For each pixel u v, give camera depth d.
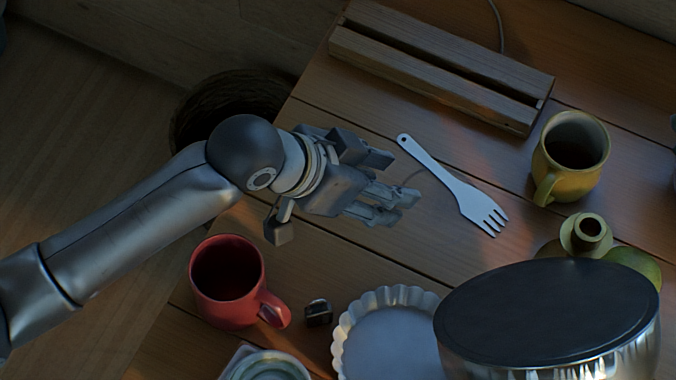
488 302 1.327
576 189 1.487
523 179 1.549
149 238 1.212
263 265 1.398
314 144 1.285
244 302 1.394
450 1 1.656
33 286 1.196
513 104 1.551
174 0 2.168
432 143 1.569
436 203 1.535
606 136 1.466
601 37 1.634
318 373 1.446
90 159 2.396
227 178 1.214
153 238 1.213
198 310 1.472
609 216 1.528
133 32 2.350
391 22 1.601
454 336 1.276
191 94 2.160
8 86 2.462
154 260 2.310
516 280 1.360
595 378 1.206
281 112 1.587
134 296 2.281
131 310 2.269
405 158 1.560
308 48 2.093
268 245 1.512
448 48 1.585
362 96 1.597
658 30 1.623
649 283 1.302
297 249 1.510
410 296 1.466
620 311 1.260
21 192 2.367
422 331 1.464
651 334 1.240
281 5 2.014
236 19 2.123
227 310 1.401
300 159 1.256
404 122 1.581
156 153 2.401
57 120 2.431
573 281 1.334
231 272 1.493
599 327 1.240
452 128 1.578
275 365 1.395
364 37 1.591
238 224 1.523
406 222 1.524
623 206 1.533
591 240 1.369
